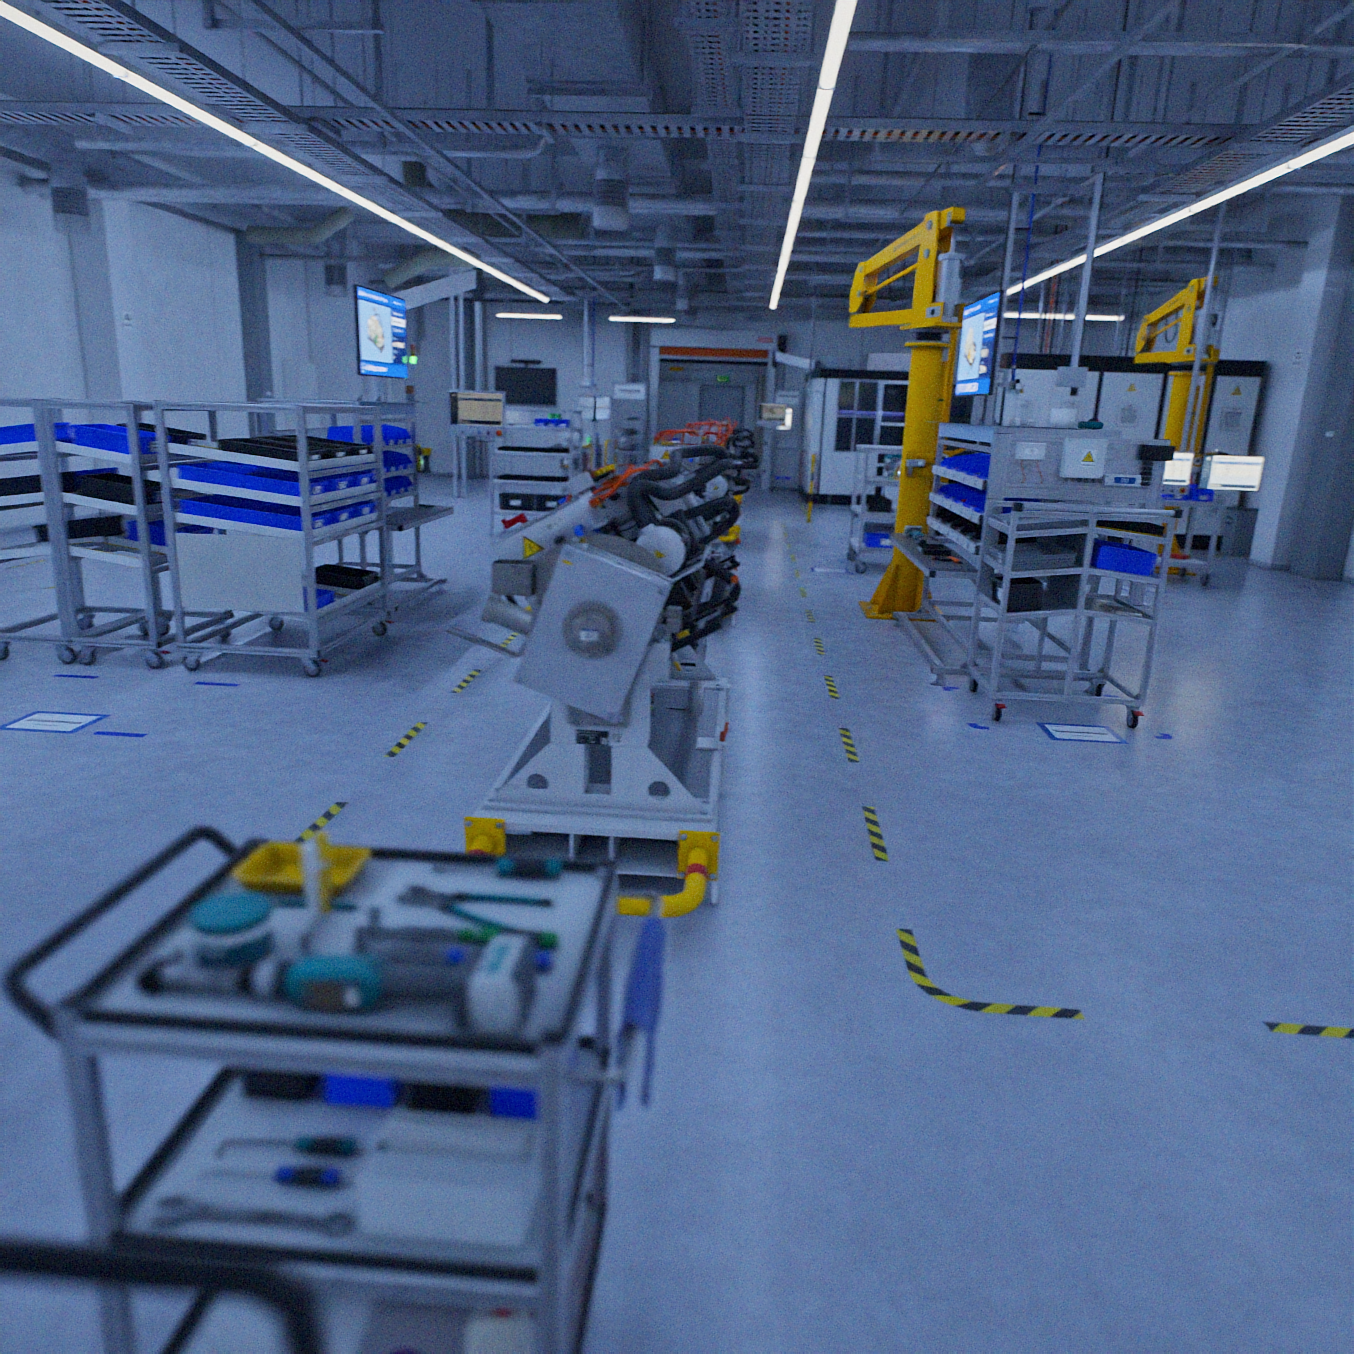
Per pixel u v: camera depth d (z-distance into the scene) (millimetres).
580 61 6752
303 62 9184
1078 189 7669
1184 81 8830
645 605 3010
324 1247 1309
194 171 13971
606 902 1521
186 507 5670
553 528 3466
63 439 5848
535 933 1404
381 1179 1306
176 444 5530
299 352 17711
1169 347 15827
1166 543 5159
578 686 3091
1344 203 10607
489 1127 1406
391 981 1240
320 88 9950
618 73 6969
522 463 20853
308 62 9179
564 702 3108
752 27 4564
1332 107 5397
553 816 3327
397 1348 1524
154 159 13181
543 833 3803
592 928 1437
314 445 6176
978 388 6316
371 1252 1304
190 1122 1517
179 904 1462
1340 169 6875
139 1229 1326
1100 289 16109
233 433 15581
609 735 3305
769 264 12015
